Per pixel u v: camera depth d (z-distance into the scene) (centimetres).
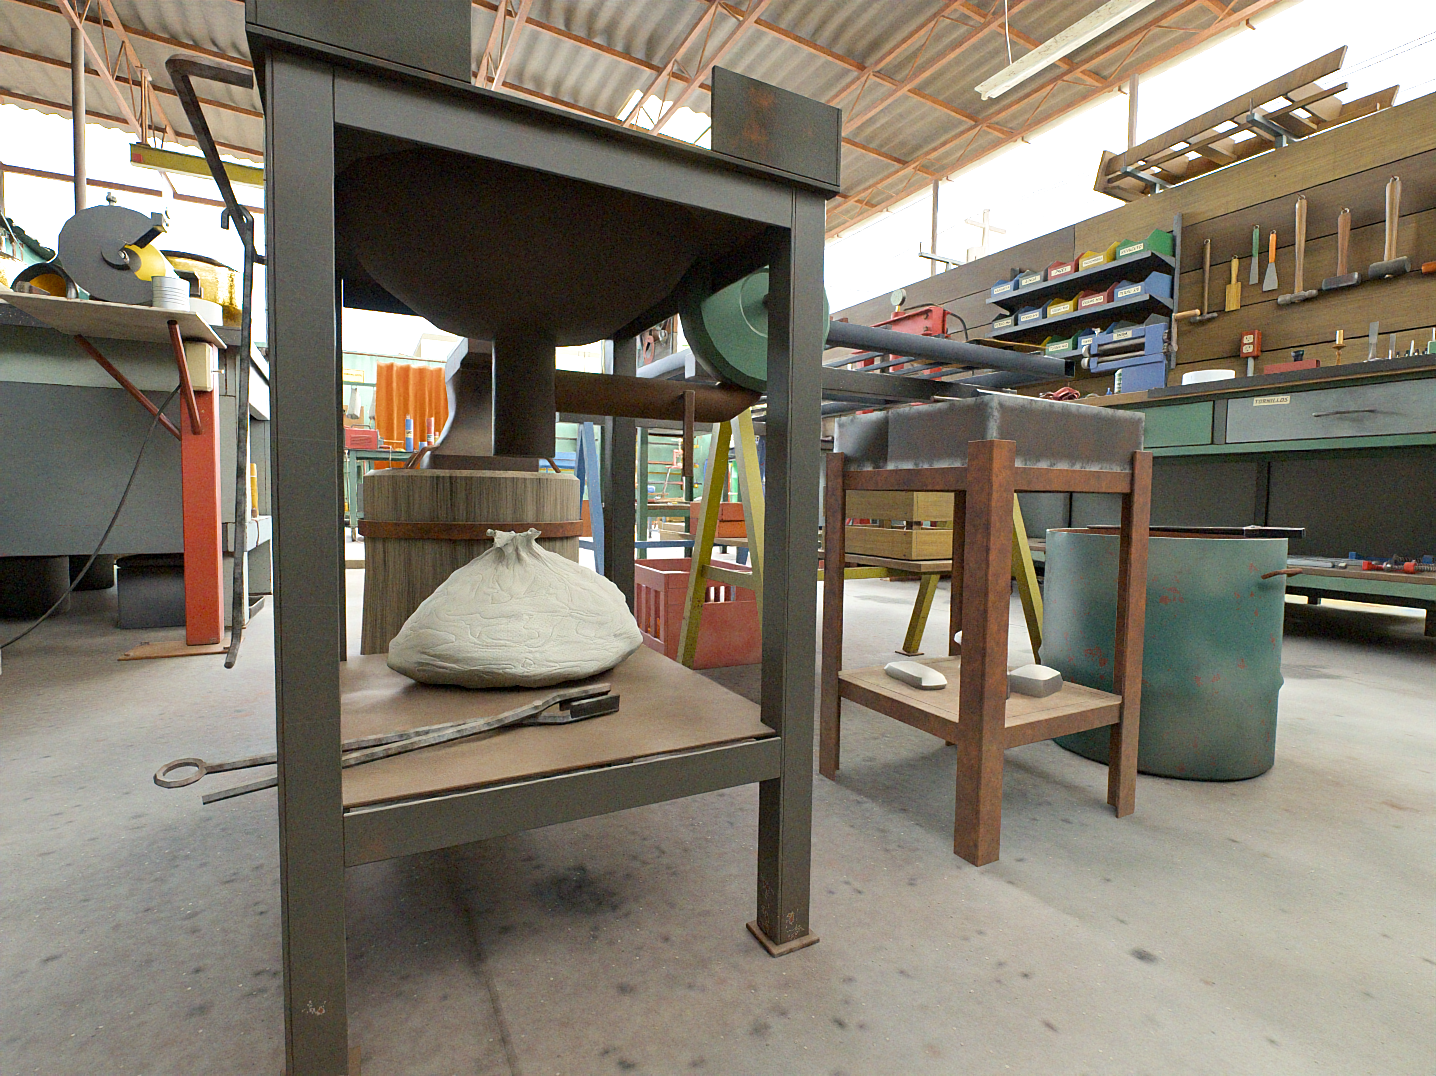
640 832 92.8
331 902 49.6
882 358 476.6
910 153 784.6
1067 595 124.6
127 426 205.5
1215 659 110.0
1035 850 89.3
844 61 622.5
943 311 430.6
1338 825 97.0
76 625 225.5
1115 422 94.5
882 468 100.7
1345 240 252.2
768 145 62.0
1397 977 65.4
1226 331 290.7
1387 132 243.4
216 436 197.7
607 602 88.0
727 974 65.3
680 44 607.9
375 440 638.8
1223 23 501.7
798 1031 58.3
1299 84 250.0
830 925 73.0
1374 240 247.3
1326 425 209.6
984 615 83.7
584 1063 54.6
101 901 74.7
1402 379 194.1
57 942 67.7
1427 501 238.1
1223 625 109.6
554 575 86.5
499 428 77.5
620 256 69.1
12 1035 55.9
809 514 67.5
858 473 105.0
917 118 718.4
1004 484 83.3
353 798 51.6
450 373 145.8
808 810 69.5
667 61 633.0
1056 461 89.0
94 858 83.4
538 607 82.1
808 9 570.3
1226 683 110.0
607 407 83.4
